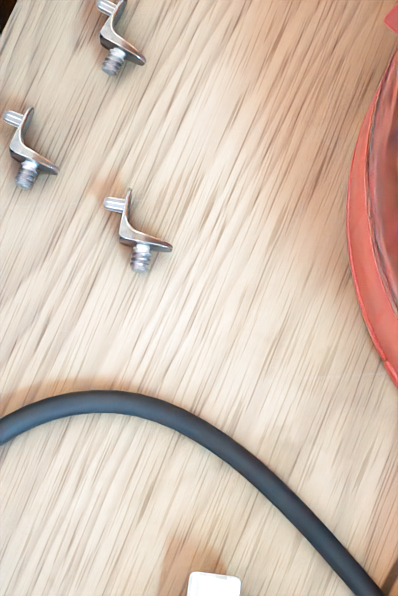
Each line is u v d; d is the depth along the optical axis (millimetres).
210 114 446
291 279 434
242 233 437
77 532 417
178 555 416
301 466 422
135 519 418
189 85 448
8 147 443
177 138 444
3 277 434
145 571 415
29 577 414
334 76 449
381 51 451
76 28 452
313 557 416
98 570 415
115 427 424
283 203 440
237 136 444
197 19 453
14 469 421
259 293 433
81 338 430
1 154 442
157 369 428
